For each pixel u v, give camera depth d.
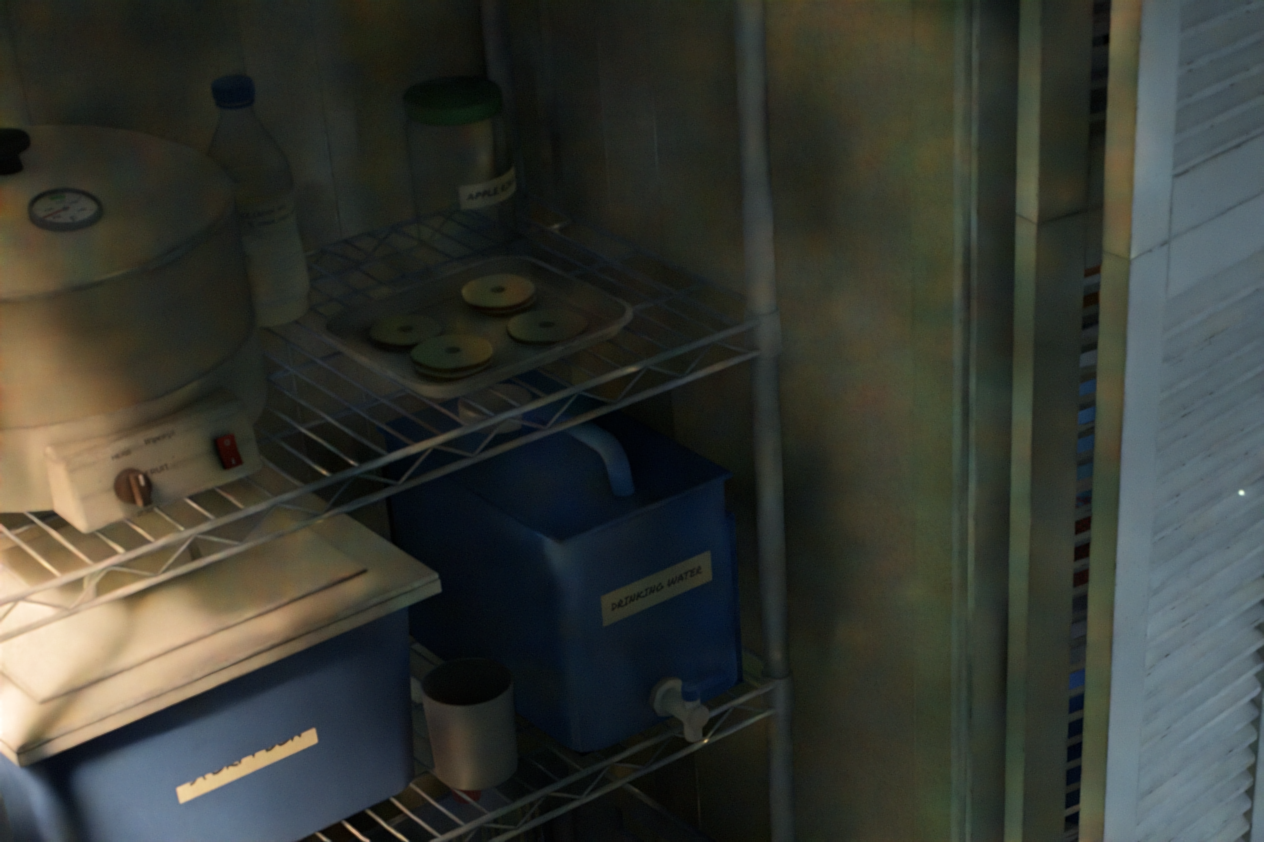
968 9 1.927
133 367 1.858
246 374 1.964
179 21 2.152
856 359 2.217
